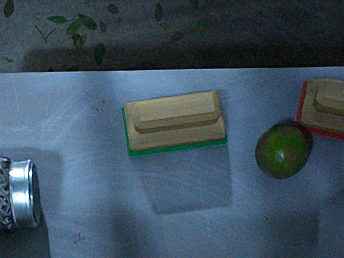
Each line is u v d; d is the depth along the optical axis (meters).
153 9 1.704
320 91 0.639
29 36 1.718
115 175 0.684
